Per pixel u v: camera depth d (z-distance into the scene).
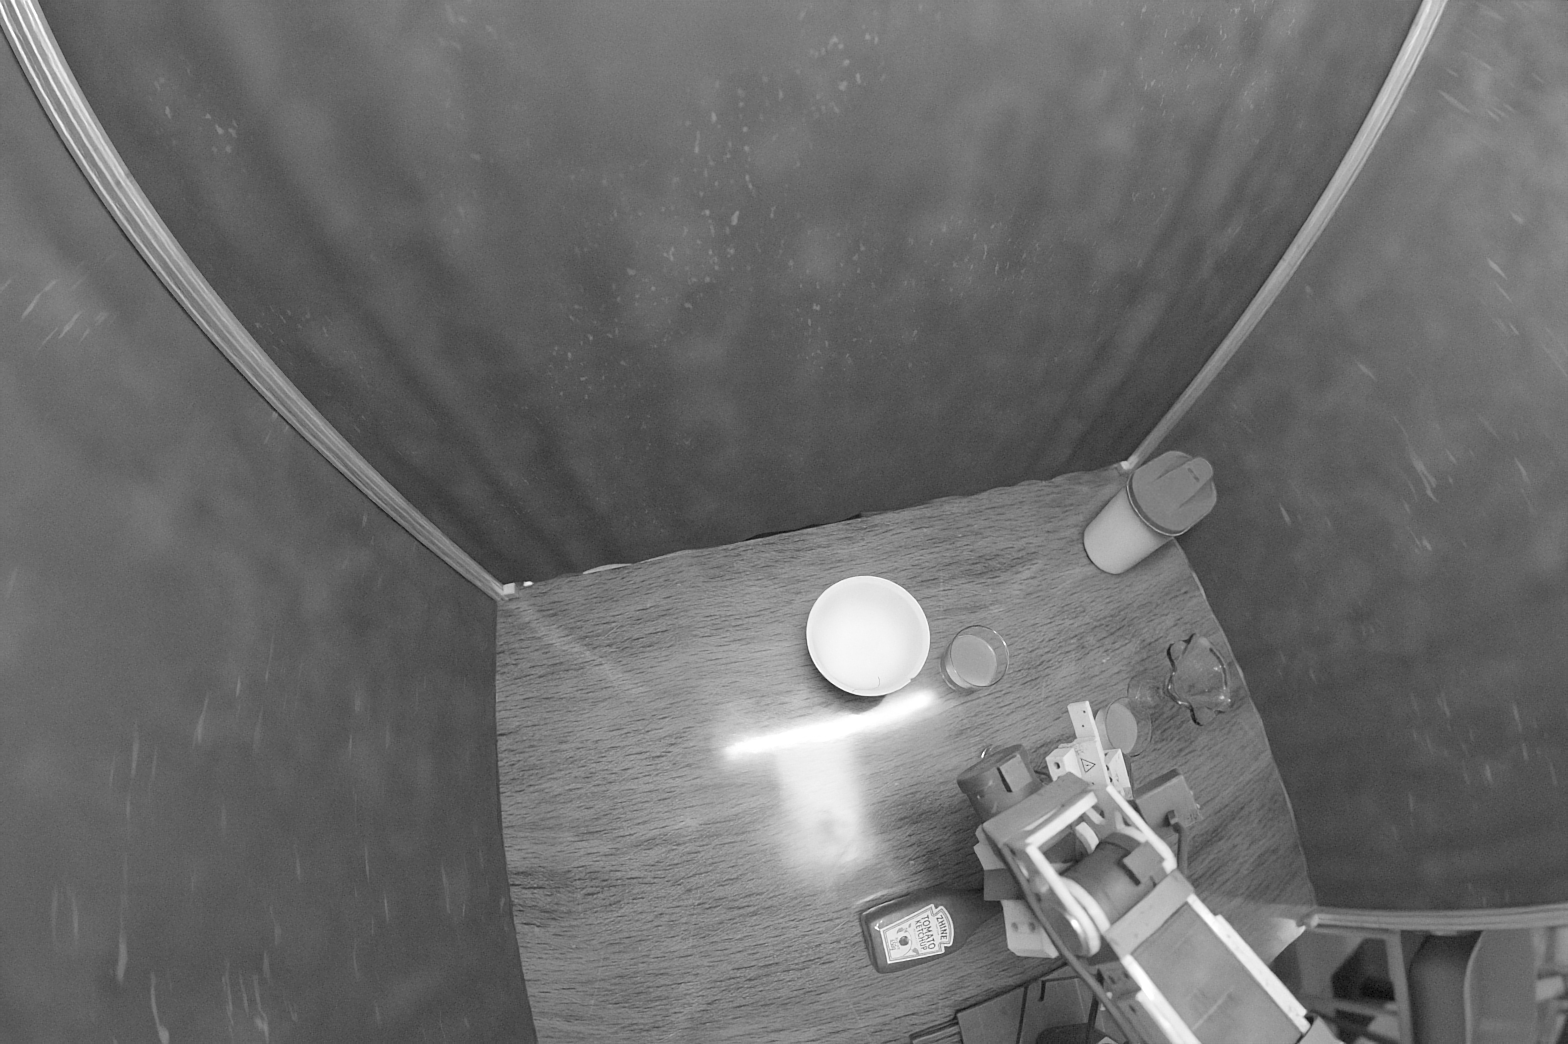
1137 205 0.330
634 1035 0.384
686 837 0.516
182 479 0.188
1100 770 0.338
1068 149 0.284
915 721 0.587
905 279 0.386
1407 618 0.305
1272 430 0.485
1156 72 0.215
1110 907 0.190
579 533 0.613
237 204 0.161
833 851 0.508
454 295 0.292
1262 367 0.476
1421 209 0.187
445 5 0.134
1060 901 0.209
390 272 0.258
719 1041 0.386
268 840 0.195
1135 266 0.393
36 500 0.076
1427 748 0.257
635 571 0.696
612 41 0.182
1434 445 0.253
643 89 0.212
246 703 0.215
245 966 0.128
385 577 0.420
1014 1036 0.356
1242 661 0.587
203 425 0.205
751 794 0.544
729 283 0.357
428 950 0.299
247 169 0.149
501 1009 0.347
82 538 0.107
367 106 0.160
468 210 0.243
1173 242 0.371
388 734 0.366
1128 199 0.323
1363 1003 0.530
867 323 0.417
